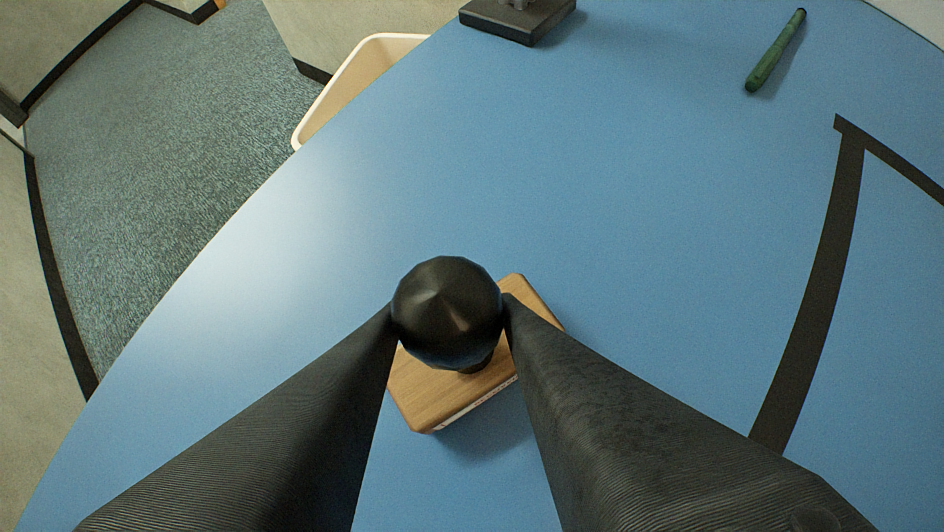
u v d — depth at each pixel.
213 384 0.156
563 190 0.183
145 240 1.320
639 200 0.177
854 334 0.139
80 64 2.301
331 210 0.190
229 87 1.678
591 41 0.230
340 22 1.095
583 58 0.223
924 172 0.170
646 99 0.205
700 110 0.199
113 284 1.247
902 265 0.148
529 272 0.167
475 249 0.173
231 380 0.156
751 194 0.173
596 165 0.187
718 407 0.135
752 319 0.148
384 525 0.128
